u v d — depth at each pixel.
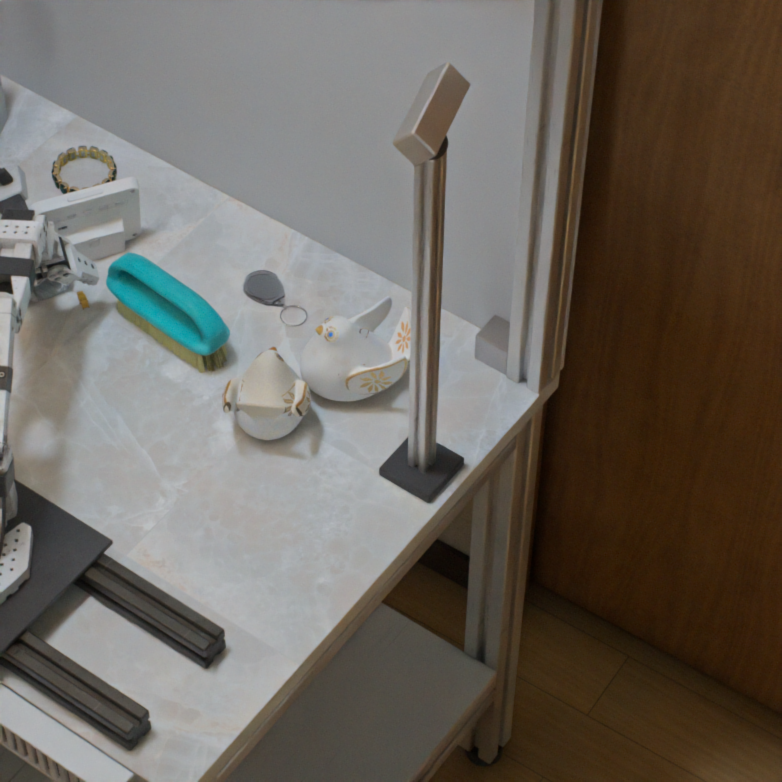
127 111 2.268
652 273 2.259
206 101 2.166
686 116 2.077
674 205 2.170
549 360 2.067
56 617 1.897
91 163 2.284
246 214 2.234
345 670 2.441
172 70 2.168
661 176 2.153
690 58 2.023
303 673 1.882
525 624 2.767
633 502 2.555
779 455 2.336
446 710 2.407
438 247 1.771
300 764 2.360
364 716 2.401
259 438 2.016
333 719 2.398
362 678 2.434
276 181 2.182
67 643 1.878
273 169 2.171
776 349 2.224
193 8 2.078
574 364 2.443
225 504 1.982
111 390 2.073
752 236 2.134
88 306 2.142
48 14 2.240
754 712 2.682
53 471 2.006
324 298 2.156
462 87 1.673
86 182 2.264
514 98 1.875
